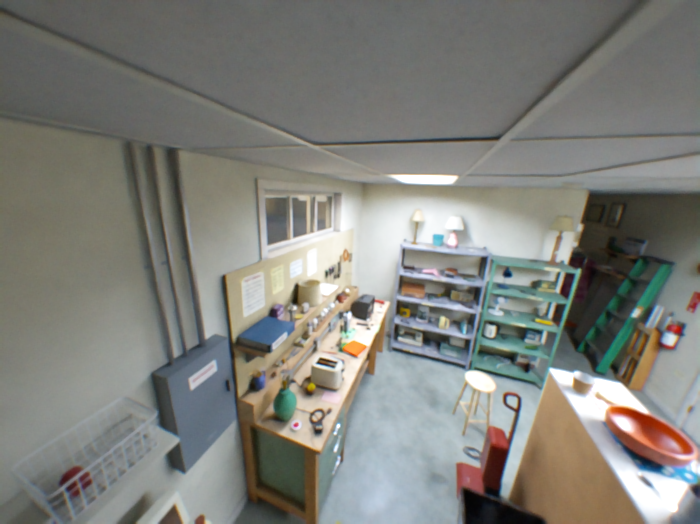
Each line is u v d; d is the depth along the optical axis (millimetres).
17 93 477
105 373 974
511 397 3149
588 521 1185
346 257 3469
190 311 1295
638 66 297
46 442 840
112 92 451
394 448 2456
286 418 1699
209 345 1355
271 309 1920
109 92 452
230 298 1501
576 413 1375
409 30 256
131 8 238
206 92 440
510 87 377
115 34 280
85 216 859
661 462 1055
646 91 361
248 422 1721
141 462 896
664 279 3181
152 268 1057
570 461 1370
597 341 4062
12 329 738
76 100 504
